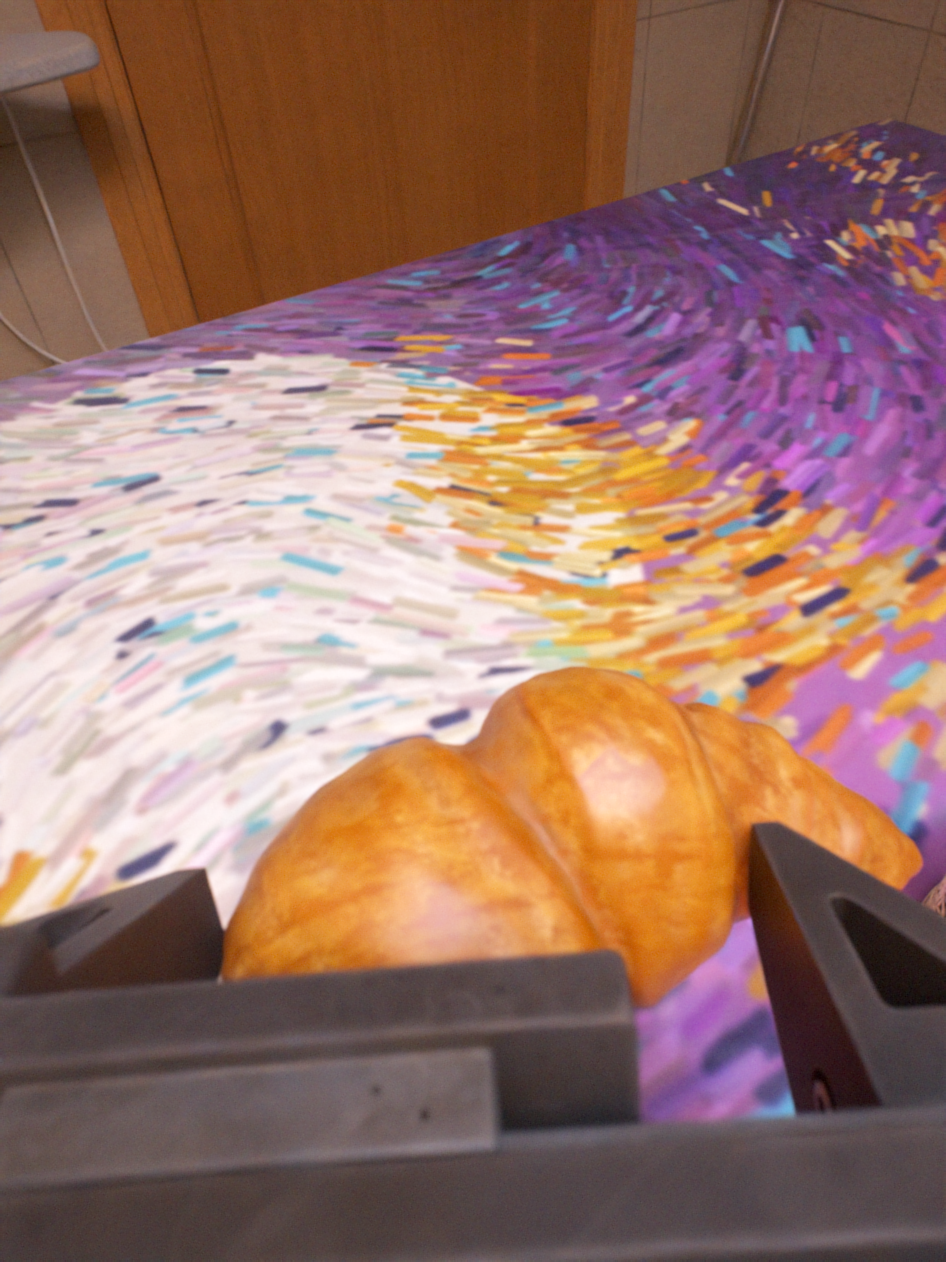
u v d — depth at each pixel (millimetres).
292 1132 68
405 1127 68
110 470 486
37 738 358
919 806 321
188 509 459
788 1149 61
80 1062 73
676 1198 59
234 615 403
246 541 439
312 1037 72
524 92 1707
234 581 419
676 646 379
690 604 396
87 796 338
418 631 391
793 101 1866
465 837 120
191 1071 73
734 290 603
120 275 1538
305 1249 58
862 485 450
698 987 279
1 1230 61
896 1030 96
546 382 531
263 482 473
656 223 684
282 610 404
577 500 451
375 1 1488
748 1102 256
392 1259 57
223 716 362
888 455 467
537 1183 61
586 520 440
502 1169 62
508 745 135
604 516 442
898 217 672
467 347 564
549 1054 73
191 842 322
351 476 473
